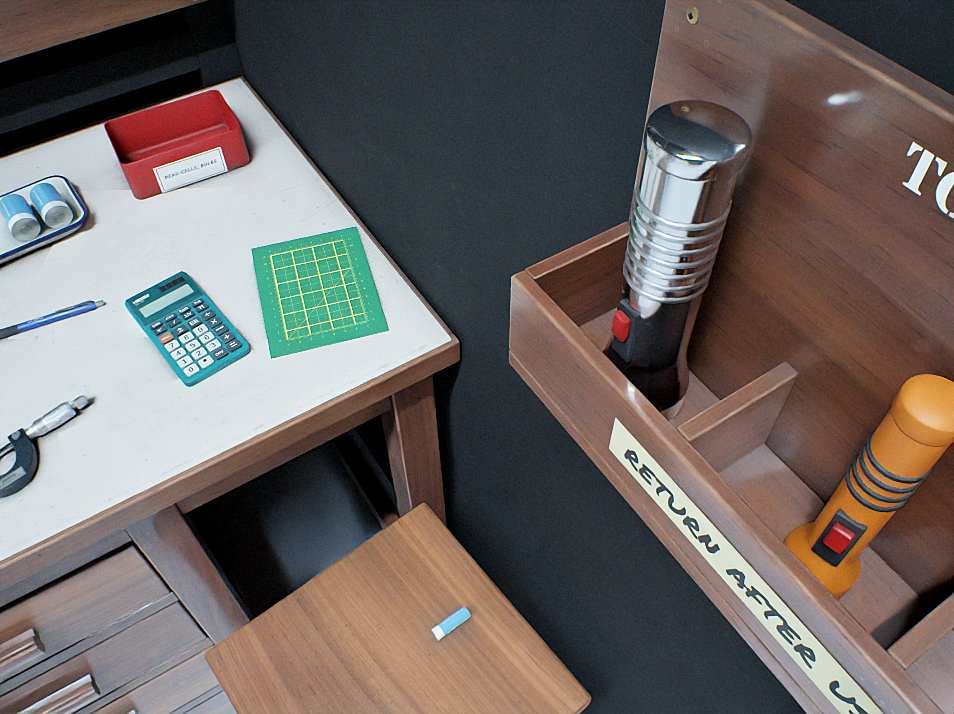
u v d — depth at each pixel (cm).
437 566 97.5
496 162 62.7
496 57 55.7
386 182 87.2
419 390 94.3
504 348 78.4
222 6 113.9
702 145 32.5
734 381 45.8
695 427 38.5
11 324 89.6
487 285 75.2
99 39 109.8
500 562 116.5
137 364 85.9
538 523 93.1
